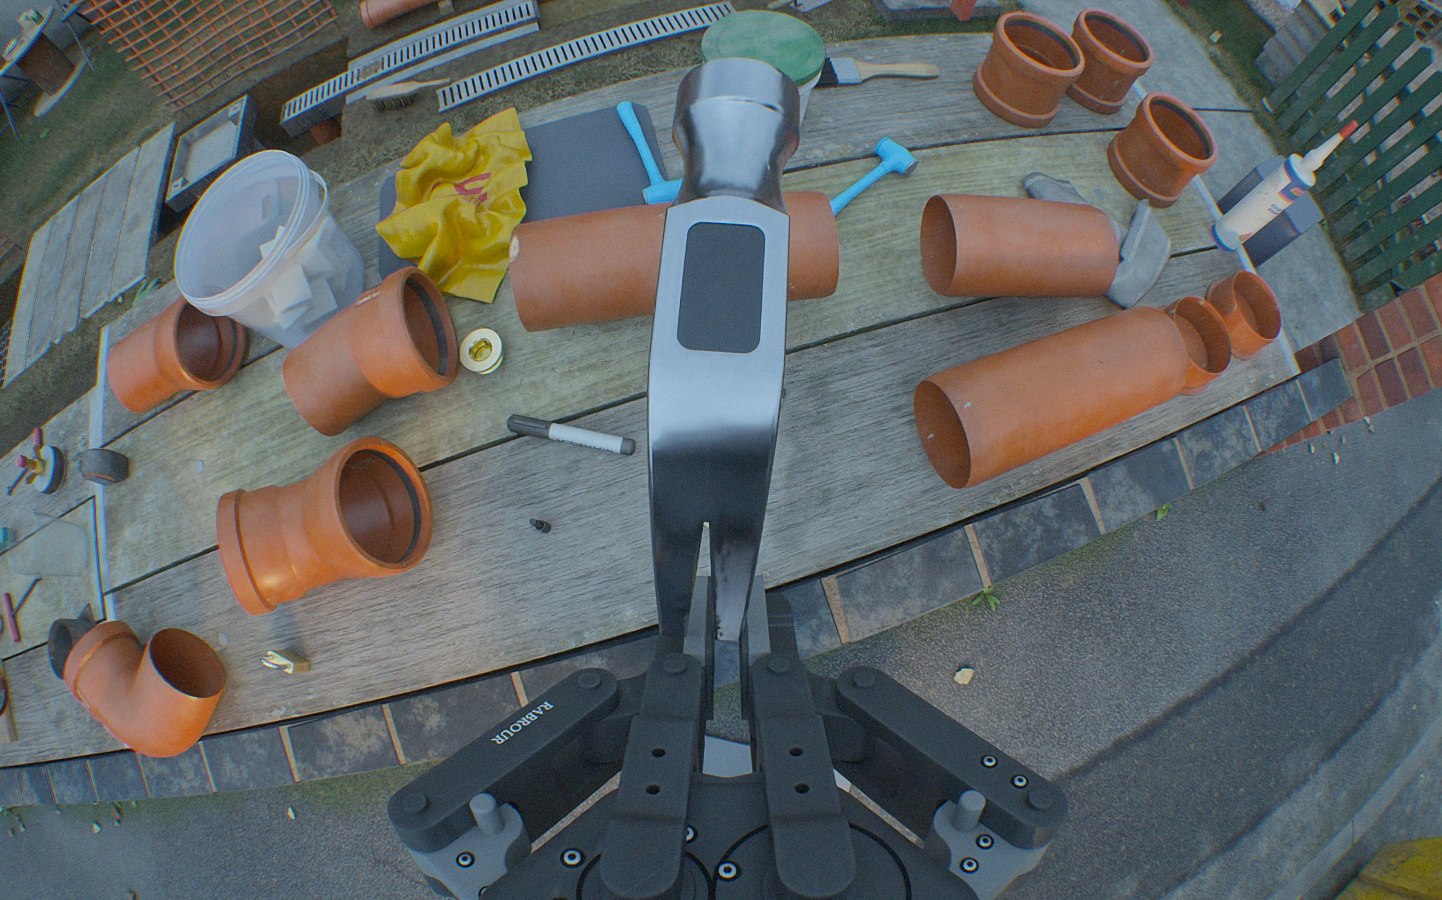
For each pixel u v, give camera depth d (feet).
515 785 0.364
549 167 2.370
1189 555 4.630
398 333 1.790
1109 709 4.369
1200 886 3.962
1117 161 2.379
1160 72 5.894
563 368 2.198
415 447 2.136
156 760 2.566
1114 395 1.779
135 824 3.898
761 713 0.413
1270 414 3.094
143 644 1.941
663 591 0.451
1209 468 3.018
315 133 6.020
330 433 1.968
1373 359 2.887
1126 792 4.211
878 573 2.893
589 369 2.198
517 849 0.336
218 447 2.128
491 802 0.332
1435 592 4.503
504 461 2.129
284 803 4.104
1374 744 4.151
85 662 1.536
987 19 5.891
